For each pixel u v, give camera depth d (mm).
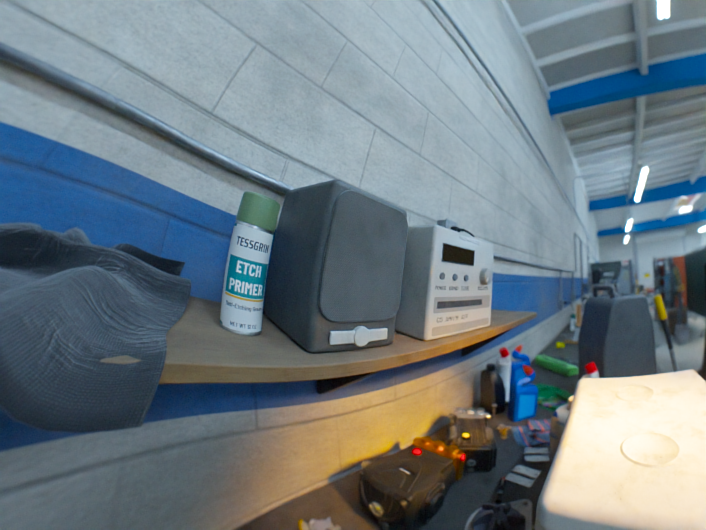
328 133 539
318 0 506
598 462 146
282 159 425
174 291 152
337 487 220
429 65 973
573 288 3255
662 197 7044
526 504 205
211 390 167
